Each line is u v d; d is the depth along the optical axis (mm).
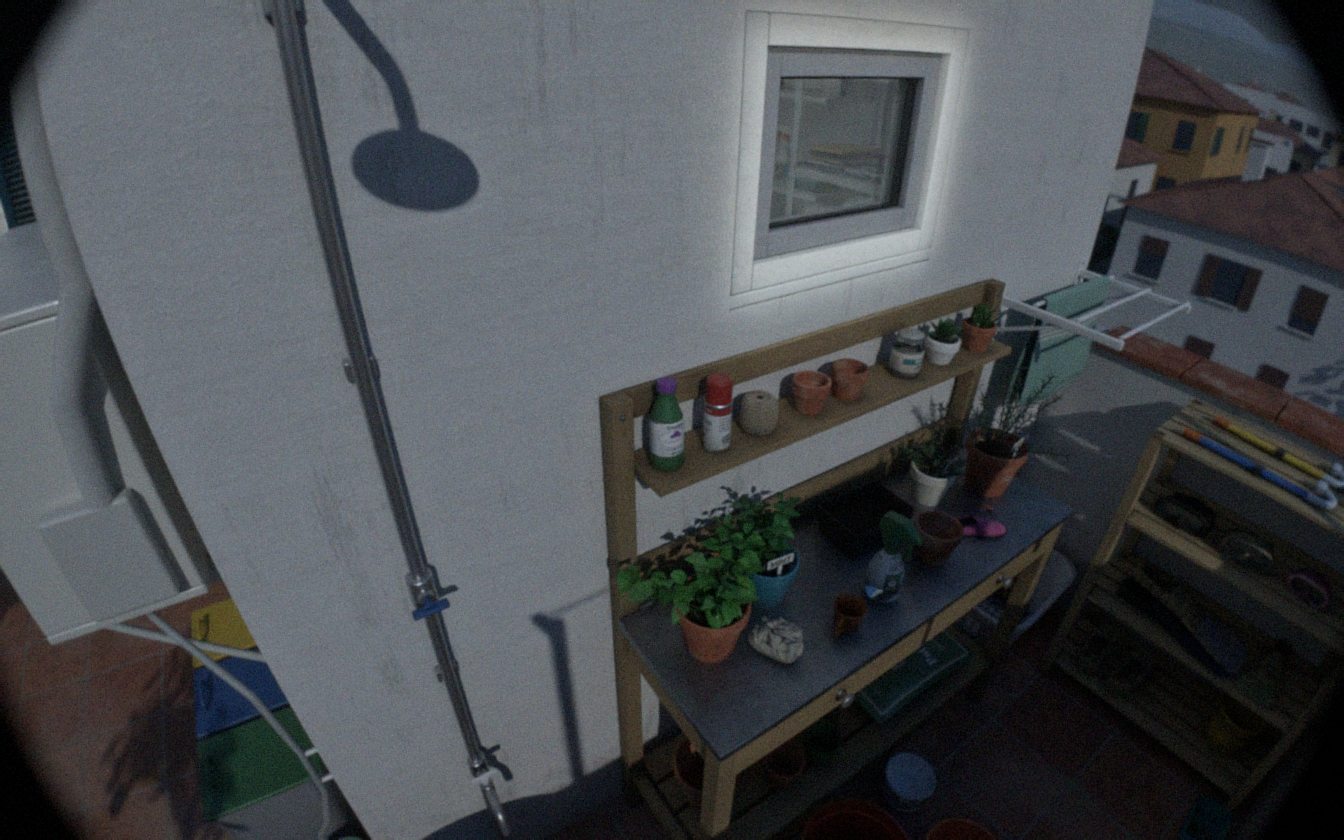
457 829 1453
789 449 1501
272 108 670
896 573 1326
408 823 1344
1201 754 1724
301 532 916
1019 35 1313
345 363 831
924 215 1398
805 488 1562
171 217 659
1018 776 1824
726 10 922
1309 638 1625
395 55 717
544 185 893
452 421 978
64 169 575
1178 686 1948
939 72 1255
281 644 975
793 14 988
